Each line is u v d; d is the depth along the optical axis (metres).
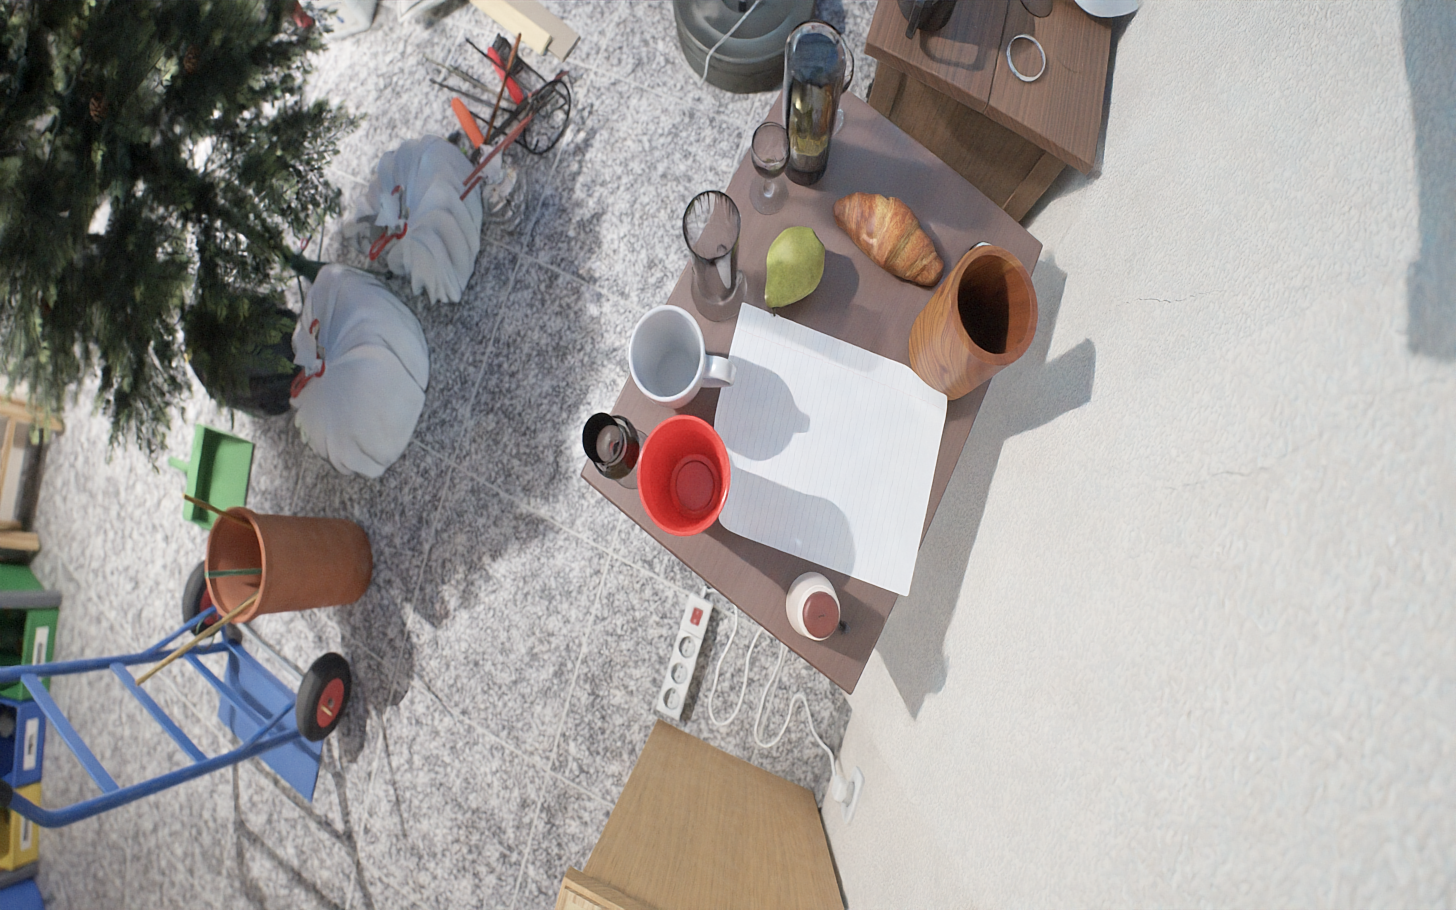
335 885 1.369
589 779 1.422
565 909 0.658
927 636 0.896
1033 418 0.844
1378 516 0.217
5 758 1.255
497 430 1.508
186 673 1.418
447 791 1.410
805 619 0.635
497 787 1.415
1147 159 0.656
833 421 0.766
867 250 0.767
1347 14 0.323
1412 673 0.176
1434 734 0.157
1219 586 0.331
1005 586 0.676
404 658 1.444
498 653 1.451
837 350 0.775
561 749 1.429
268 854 1.370
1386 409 0.224
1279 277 0.382
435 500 1.488
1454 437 0.178
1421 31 0.247
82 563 1.441
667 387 0.762
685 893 0.784
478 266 1.552
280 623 1.444
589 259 1.556
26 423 1.400
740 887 0.863
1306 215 0.359
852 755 1.250
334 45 1.630
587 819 1.411
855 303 0.782
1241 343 0.364
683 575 1.477
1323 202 0.340
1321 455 0.267
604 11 1.635
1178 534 0.390
